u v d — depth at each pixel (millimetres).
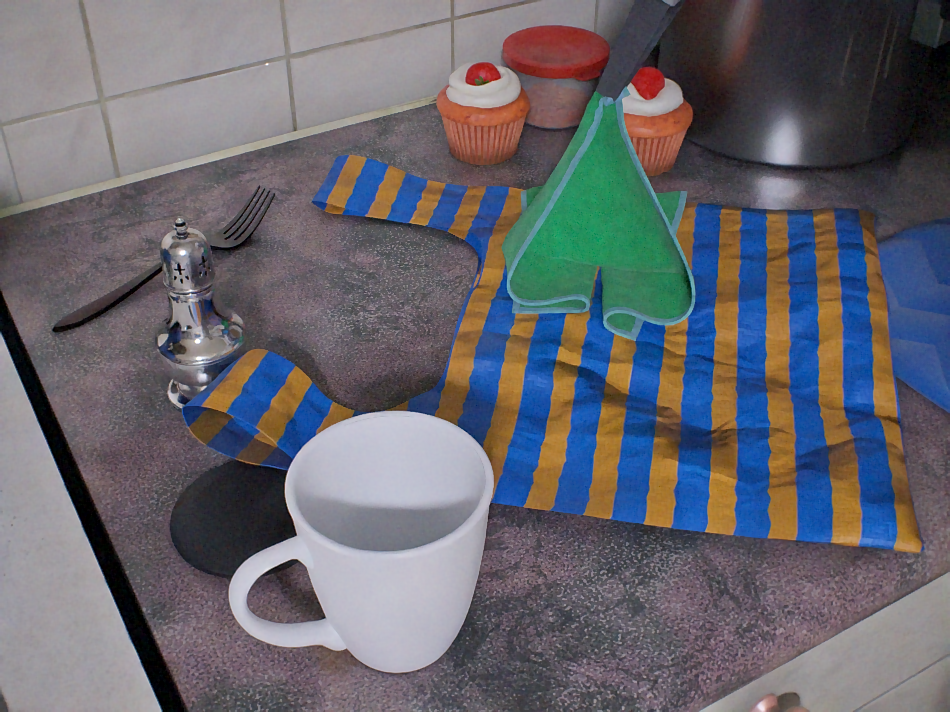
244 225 861
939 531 620
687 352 734
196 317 659
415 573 481
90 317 767
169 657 556
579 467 649
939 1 841
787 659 581
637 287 774
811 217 819
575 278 782
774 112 892
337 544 475
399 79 995
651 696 542
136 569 599
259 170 925
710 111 922
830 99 879
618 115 726
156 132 907
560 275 792
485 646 561
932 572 617
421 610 501
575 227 787
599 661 553
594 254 787
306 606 580
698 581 592
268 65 925
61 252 834
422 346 745
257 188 855
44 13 813
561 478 646
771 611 577
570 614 576
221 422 663
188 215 872
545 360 709
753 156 920
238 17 889
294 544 494
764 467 638
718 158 938
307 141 963
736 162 932
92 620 567
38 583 585
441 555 480
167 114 903
